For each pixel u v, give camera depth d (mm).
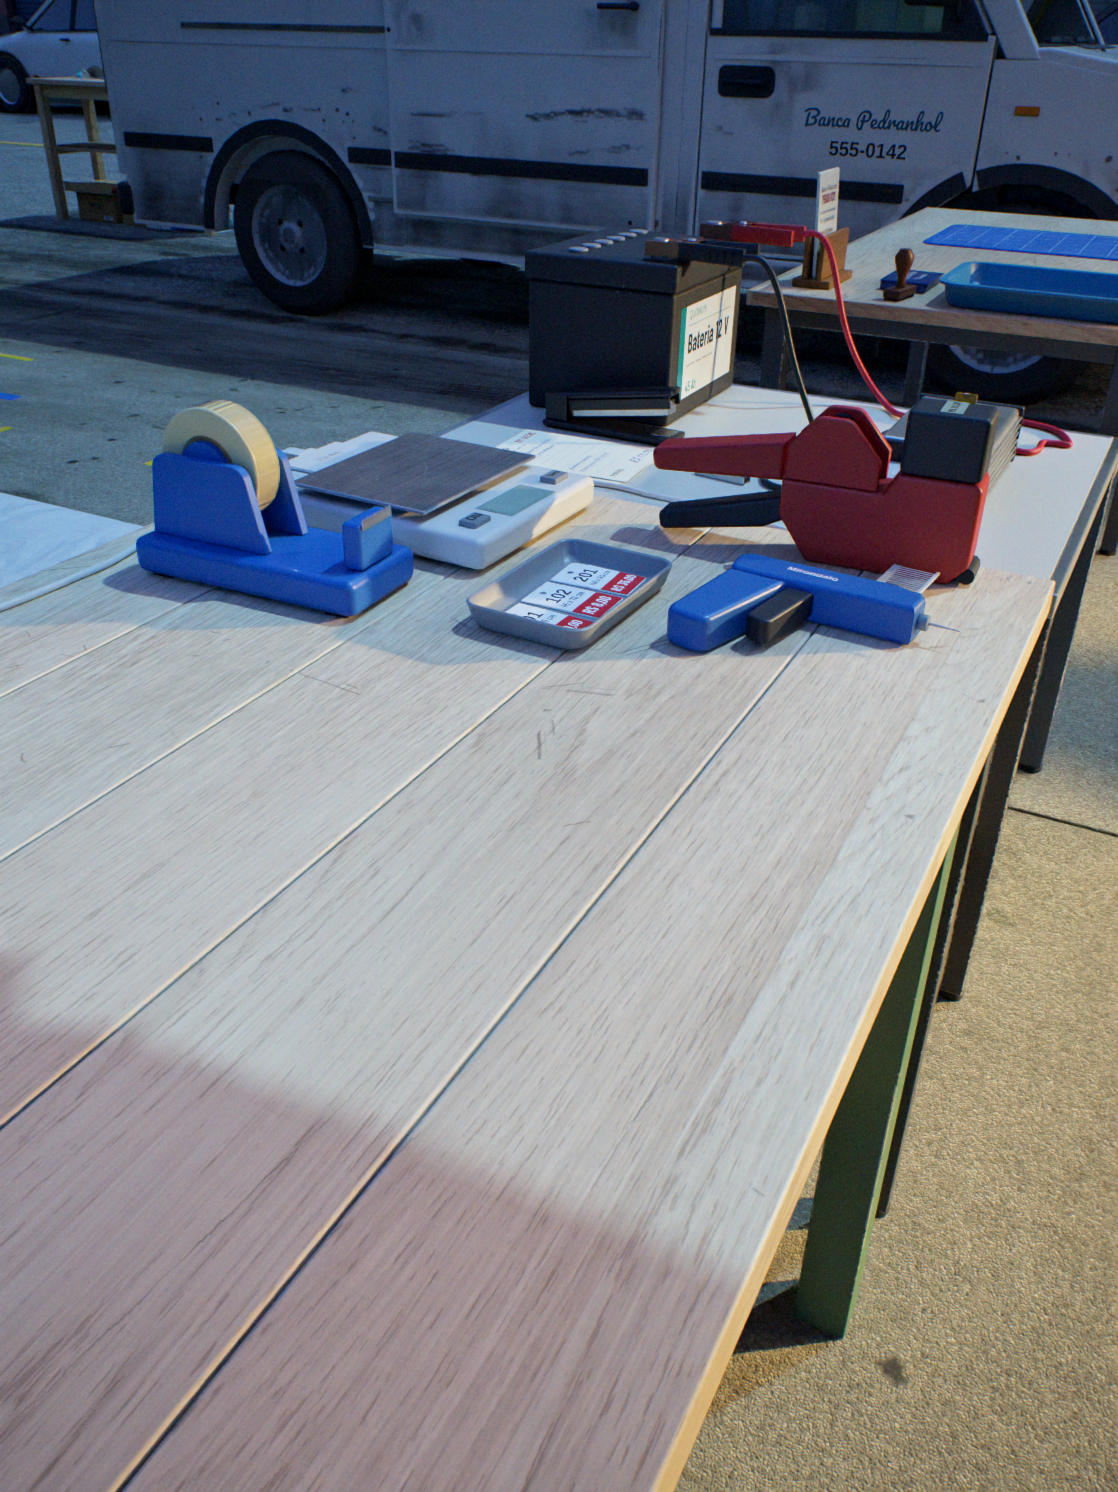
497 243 4520
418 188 4522
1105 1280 1217
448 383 4191
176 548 784
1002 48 3533
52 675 682
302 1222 375
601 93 4065
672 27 3914
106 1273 359
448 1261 364
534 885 523
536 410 1276
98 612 755
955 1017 1538
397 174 4535
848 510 817
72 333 4752
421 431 3695
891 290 1815
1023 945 1661
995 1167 1336
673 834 558
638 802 581
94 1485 307
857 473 803
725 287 1278
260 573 760
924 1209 1286
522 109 4211
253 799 577
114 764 602
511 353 4587
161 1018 450
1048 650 1942
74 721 638
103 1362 335
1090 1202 1298
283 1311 349
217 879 523
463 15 4161
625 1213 380
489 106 4260
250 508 759
